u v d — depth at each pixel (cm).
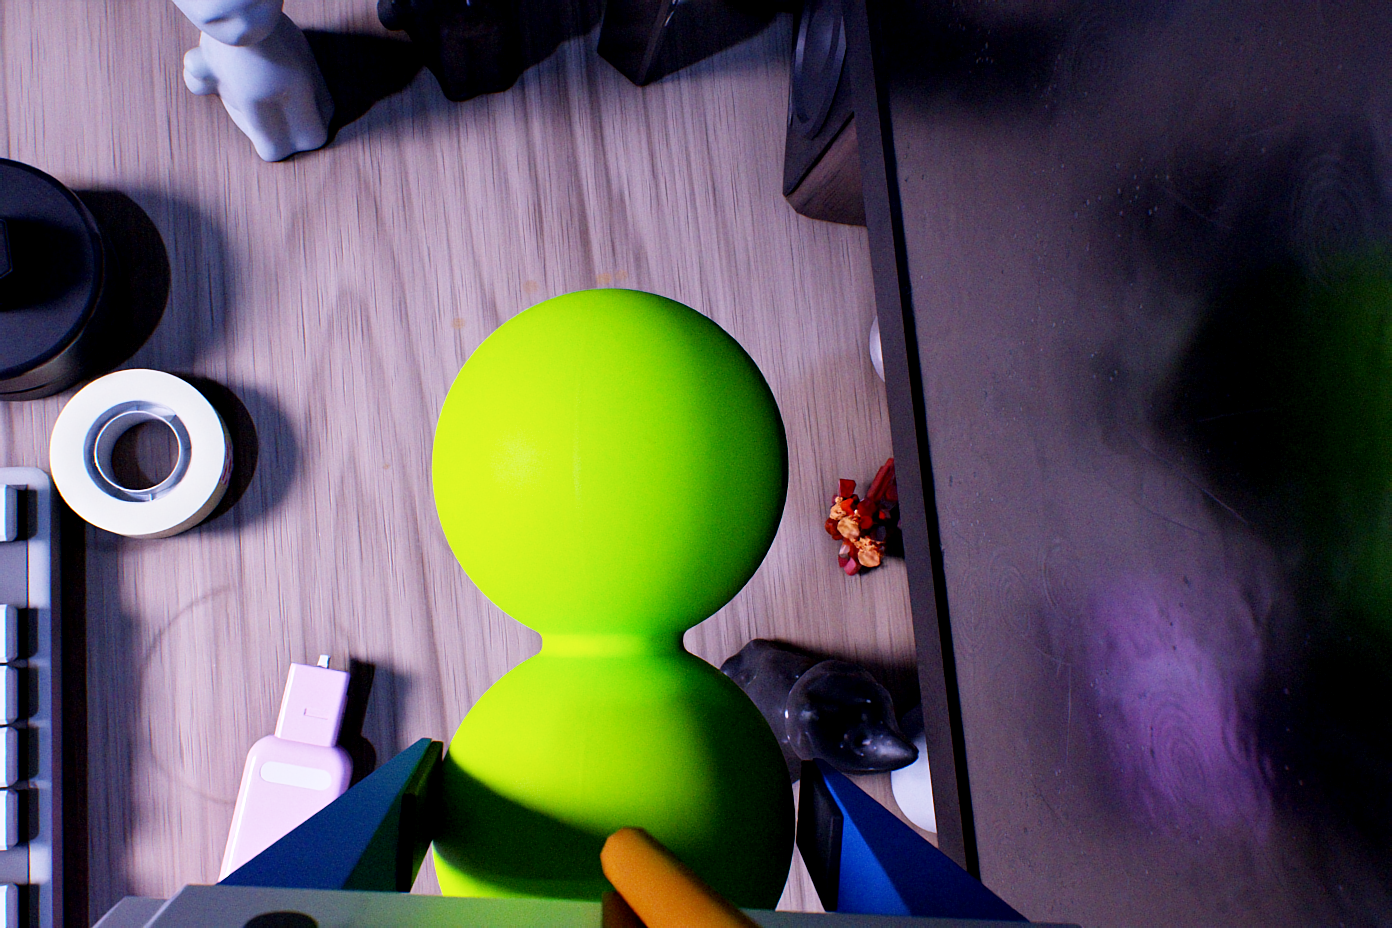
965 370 25.7
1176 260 18.2
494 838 20.3
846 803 20.2
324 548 46.1
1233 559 17.4
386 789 19.3
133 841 43.8
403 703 45.9
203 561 45.3
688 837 20.1
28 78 46.3
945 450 27.1
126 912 13.2
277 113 44.9
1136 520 19.8
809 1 46.9
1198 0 17.3
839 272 50.7
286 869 15.6
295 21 48.2
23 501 42.8
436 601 46.5
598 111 49.8
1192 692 18.6
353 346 47.1
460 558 22.3
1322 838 16.0
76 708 44.0
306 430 46.5
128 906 13.4
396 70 48.7
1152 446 19.2
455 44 45.1
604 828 19.8
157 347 45.9
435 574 46.6
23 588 42.4
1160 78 18.3
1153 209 18.7
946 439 27.0
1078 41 20.4
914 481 28.6
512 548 20.9
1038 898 24.3
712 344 21.7
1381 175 14.2
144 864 43.8
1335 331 15.1
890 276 29.1
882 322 29.8
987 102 23.8
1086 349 20.9
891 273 29.0
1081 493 21.4
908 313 28.6
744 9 51.4
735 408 21.3
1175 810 19.3
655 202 49.8
